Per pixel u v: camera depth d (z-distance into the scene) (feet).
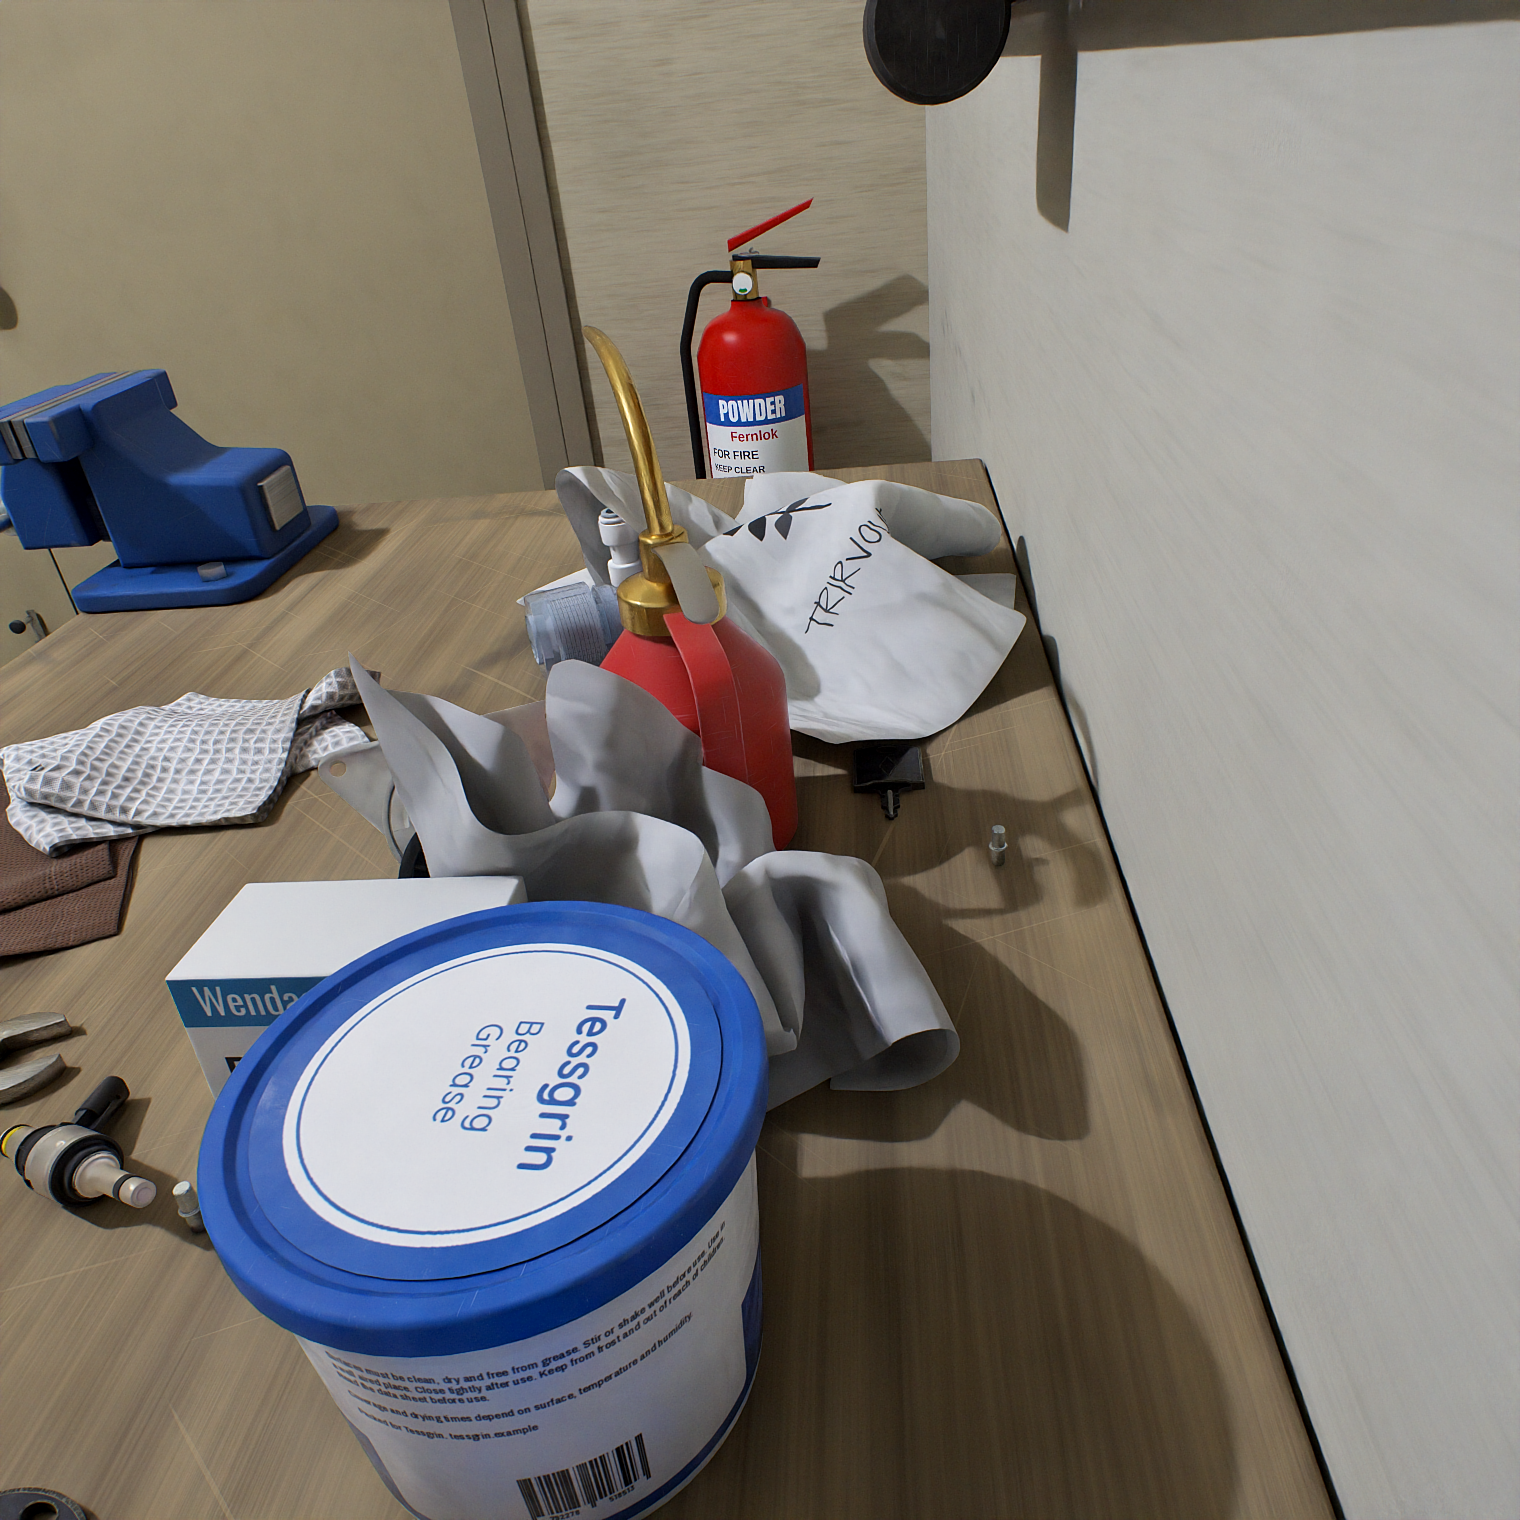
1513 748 0.534
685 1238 0.693
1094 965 1.275
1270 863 0.879
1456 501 0.576
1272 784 0.865
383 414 6.071
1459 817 0.587
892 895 1.417
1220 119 0.923
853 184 5.005
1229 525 0.941
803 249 5.148
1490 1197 0.577
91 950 1.481
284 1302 0.658
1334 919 0.758
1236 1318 0.914
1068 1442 0.845
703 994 0.849
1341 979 0.751
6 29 5.311
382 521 2.956
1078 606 1.665
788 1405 0.887
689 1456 0.825
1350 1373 0.775
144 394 2.640
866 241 5.114
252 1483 0.879
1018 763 1.653
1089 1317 0.925
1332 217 0.712
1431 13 0.584
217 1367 0.963
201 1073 1.266
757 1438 0.868
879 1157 1.079
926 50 1.499
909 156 4.937
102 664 2.304
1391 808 0.665
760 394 4.933
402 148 5.431
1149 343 1.180
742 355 4.863
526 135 4.961
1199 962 1.097
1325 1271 0.810
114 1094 1.213
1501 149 0.525
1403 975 0.660
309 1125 0.776
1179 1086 1.118
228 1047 1.035
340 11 5.175
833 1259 0.991
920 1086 1.148
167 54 5.311
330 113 5.380
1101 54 1.356
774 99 4.866
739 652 1.402
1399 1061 0.672
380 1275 0.670
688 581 1.243
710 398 5.032
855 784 1.621
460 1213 0.702
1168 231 1.091
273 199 5.584
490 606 2.378
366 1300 0.652
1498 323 0.532
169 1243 1.076
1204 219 0.975
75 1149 1.098
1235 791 0.958
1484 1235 0.586
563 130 4.979
